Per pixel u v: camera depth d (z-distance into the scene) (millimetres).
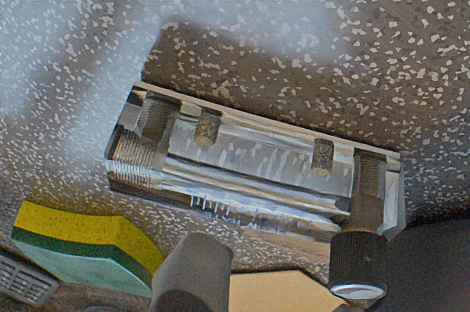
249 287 286
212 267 83
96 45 124
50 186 188
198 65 135
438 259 188
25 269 274
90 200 199
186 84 141
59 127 153
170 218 213
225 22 124
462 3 126
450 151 179
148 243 230
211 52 132
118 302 350
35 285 291
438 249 191
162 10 118
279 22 126
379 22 129
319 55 137
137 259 215
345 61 139
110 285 227
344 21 128
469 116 163
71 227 204
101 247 197
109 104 145
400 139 171
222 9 120
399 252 198
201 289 77
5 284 289
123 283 222
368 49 136
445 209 215
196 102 141
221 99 148
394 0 124
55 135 157
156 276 84
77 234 202
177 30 124
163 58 132
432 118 163
